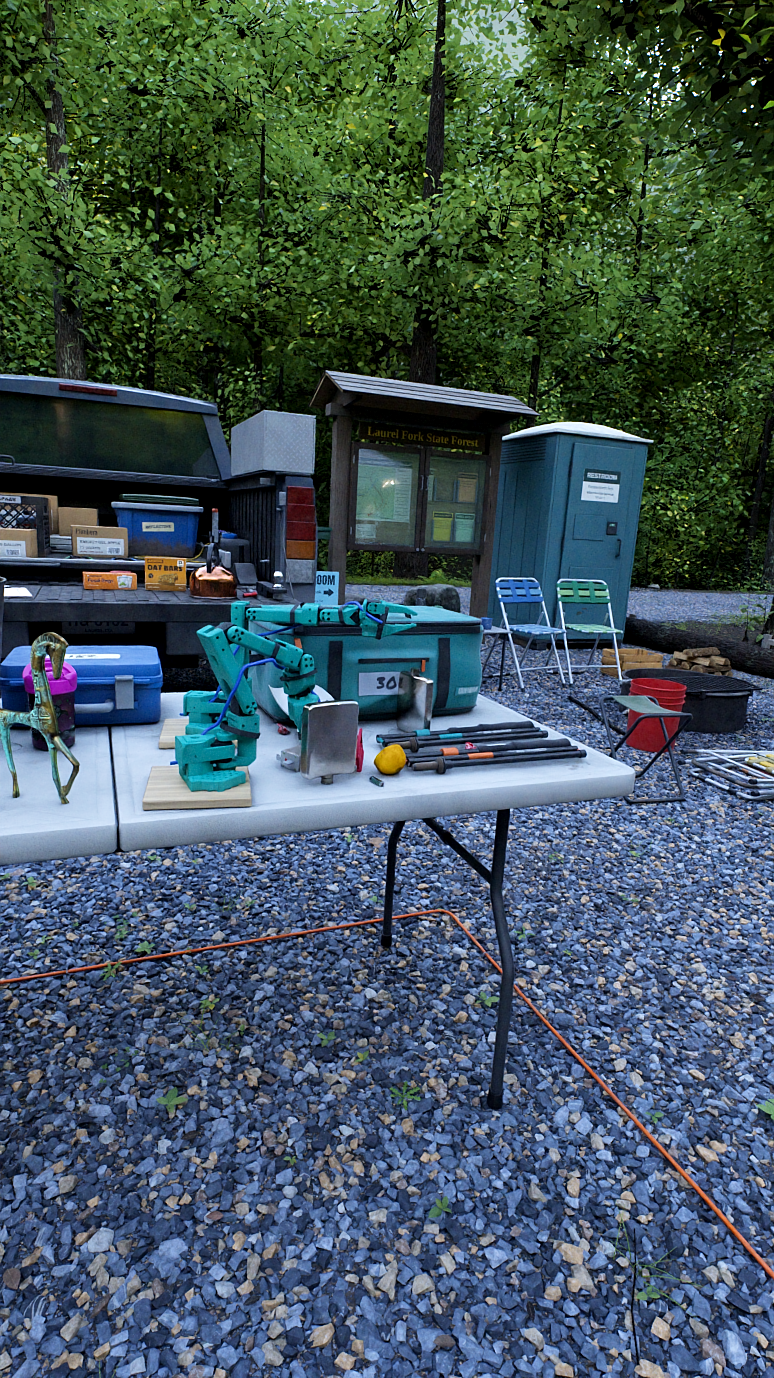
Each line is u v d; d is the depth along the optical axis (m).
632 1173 1.350
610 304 16.549
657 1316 1.105
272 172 19.626
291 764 1.237
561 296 16.550
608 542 7.266
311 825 1.101
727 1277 1.168
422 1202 1.267
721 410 29.334
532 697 5.083
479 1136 1.413
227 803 1.059
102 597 2.786
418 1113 1.462
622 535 7.310
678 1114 1.500
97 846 0.987
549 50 16.667
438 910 2.222
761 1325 1.098
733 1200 1.307
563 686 5.605
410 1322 1.080
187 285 14.930
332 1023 1.714
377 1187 1.292
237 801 1.062
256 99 14.267
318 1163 1.337
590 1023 1.763
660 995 1.886
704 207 27.909
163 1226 1.199
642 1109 1.503
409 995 1.820
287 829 1.088
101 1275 1.120
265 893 2.283
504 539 7.740
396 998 1.814
